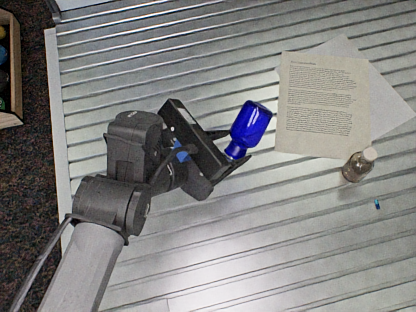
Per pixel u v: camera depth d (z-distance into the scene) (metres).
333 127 0.844
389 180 0.792
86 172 0.817
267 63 0.919
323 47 0.933
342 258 0.731
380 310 0.703
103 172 0.829
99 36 0.967
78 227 0.379
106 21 0.986
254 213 0.771
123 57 0.938
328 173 0.814
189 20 0.986
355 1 0.991
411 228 0.750
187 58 0.933
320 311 0.694
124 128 0.420
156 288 0.718
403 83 0.888
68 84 0.912
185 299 0.709
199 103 0.879
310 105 0.868
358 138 0.831
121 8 1.003
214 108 0.873
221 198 0.798
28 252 1.663
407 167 0.802
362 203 0.786
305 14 0.978
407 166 0.803
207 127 0.853
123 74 0.928
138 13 0.994
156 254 0.755
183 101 0.883
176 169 0.505
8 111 1.711
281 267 0.739
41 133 1.899
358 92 0.878
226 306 0.713
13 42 1.904
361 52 0.925
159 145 0.462
